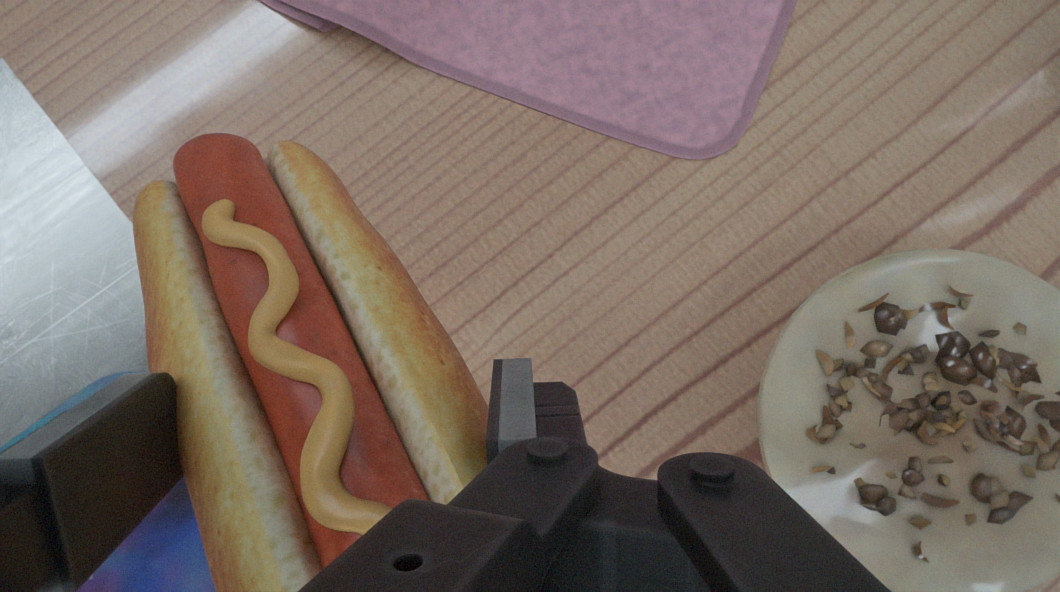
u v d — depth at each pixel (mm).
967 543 216
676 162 266
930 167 264
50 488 95
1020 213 262
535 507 76
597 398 256
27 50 275
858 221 262
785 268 261
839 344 225
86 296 266
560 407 114
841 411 223
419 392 128
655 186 265
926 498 219
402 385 128
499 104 270
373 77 272
